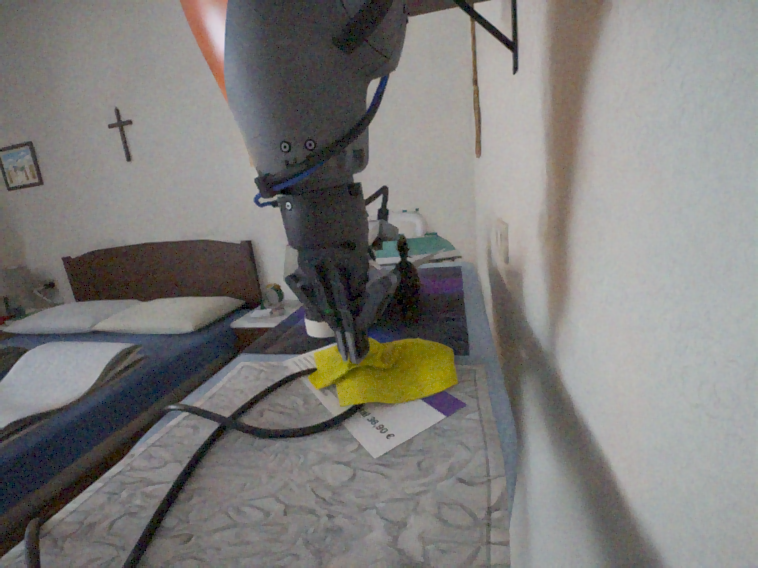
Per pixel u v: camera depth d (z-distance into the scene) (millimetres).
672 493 163
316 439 276
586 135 252
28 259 2296
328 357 375
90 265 2126
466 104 1490
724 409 128
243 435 289
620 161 203
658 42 157
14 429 901
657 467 176
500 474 223
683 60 141
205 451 269
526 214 482
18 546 199
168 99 1772
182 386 1401
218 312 1691
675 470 160
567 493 338
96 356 1204
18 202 2181
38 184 2080
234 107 245
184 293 2024
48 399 1071
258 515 211
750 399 115
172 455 272
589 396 271
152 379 1256
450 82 1480
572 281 302
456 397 312
